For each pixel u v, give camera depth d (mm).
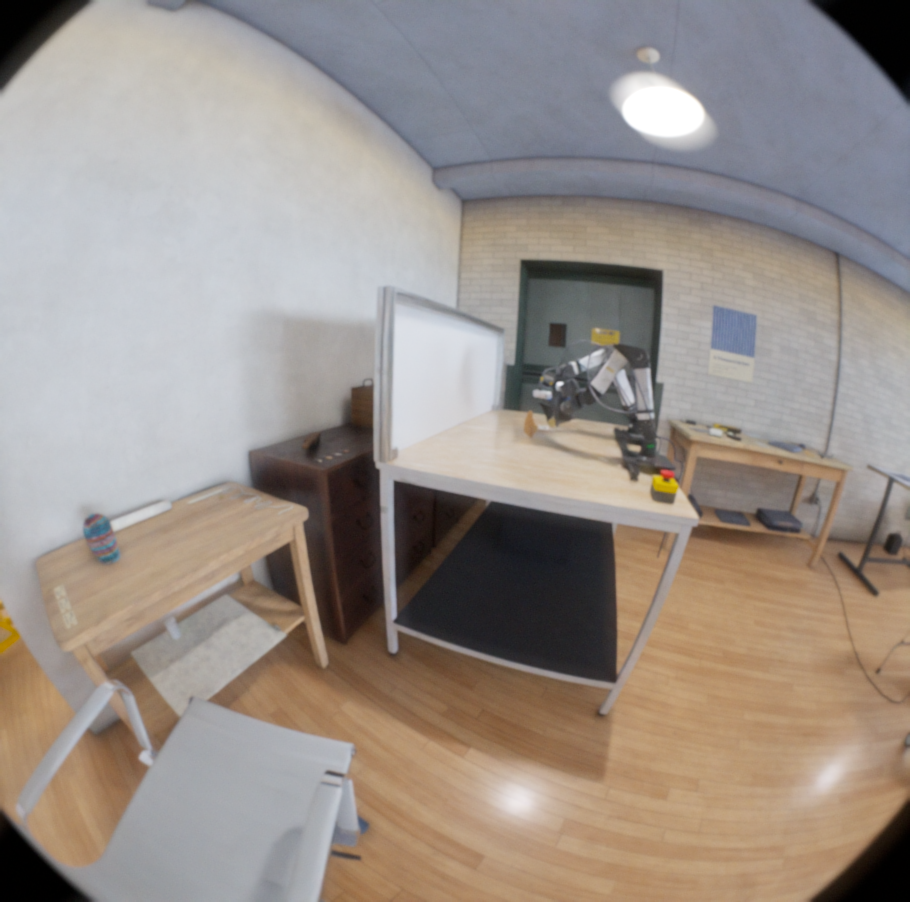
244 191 968
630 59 738
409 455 1181
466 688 1186
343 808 346
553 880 402
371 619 1552
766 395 2199
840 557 1691
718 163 1310
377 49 867
